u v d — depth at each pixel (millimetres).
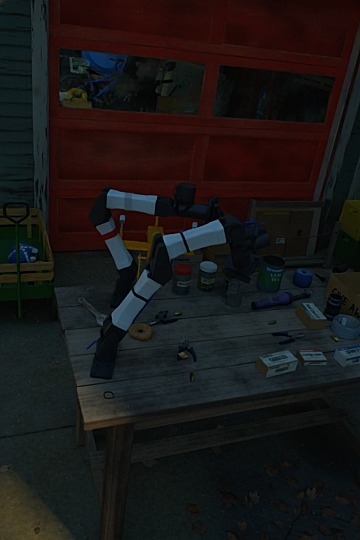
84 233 3943
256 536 1959
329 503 2141
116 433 1468
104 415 1365
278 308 2011
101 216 1750
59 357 2792
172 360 1621
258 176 4252
